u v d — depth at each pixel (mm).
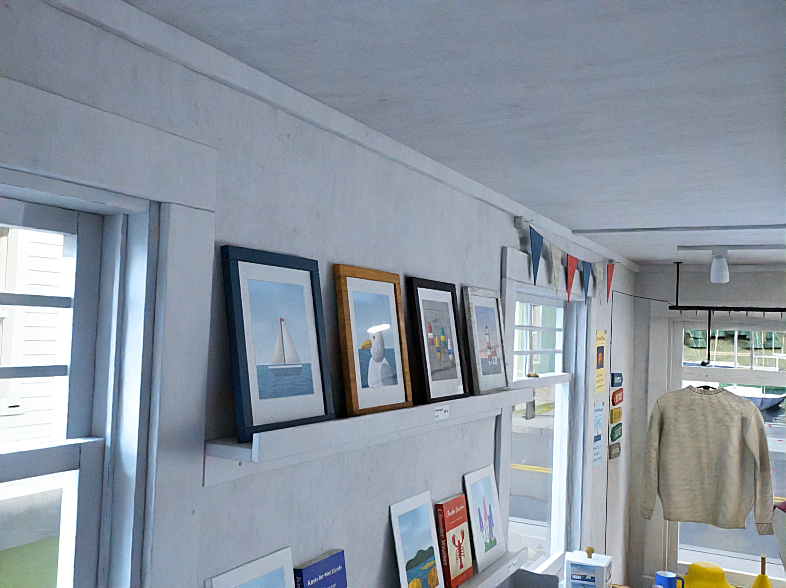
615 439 3728
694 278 4062
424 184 1782
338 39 1055
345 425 1268
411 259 1728
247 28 1028
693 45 1026
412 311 1693
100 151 926
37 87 868
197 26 1028
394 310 1609
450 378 1808
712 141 1520
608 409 3634
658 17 940
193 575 1084
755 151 1586
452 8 938
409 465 1736
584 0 901
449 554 1850
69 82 906
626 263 3868
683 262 3969
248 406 1123
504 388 2125
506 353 2182
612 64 1110
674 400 3838
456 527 1908
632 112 1344
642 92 1232
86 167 908
